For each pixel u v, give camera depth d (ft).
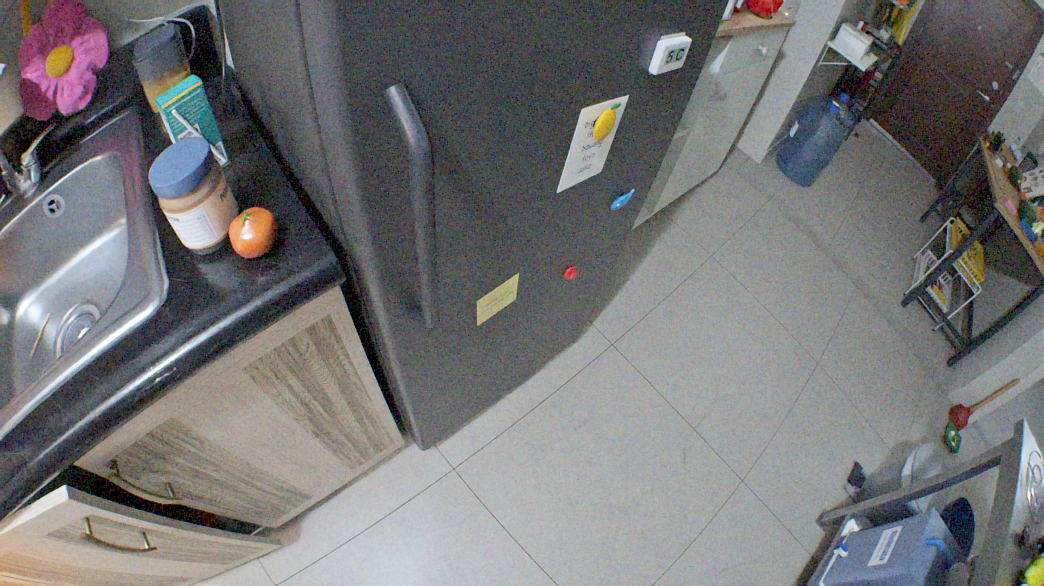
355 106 0.874
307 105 1.009
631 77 1.520
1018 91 4.534
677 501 3.609
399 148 1.061
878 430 4.127
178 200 1.023
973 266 4.187
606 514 3.508
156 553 1.517
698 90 3.765
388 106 0.908
